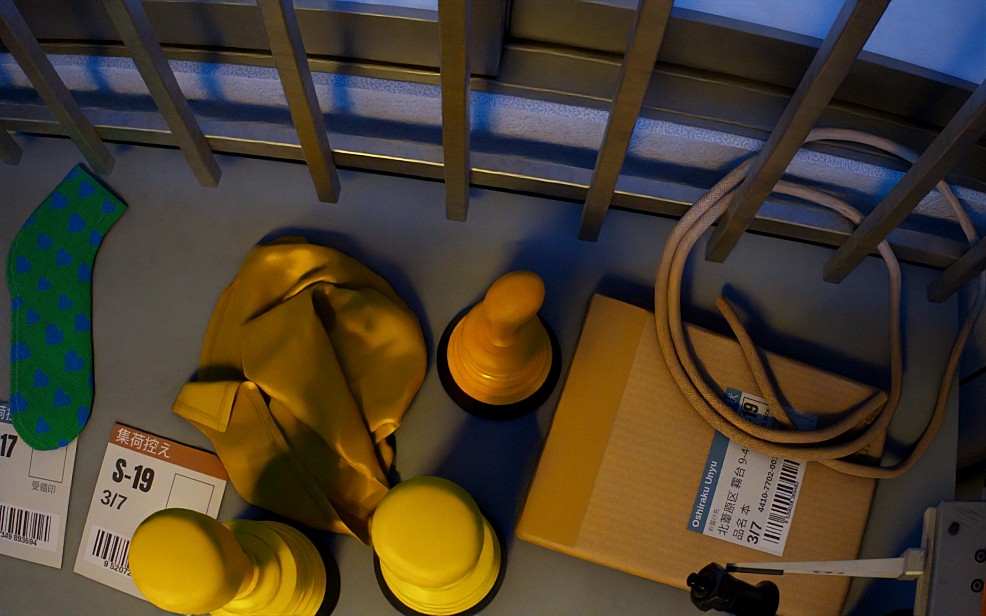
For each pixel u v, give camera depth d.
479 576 0.562
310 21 0.631
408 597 0.559
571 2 0.625
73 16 0.647
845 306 0.732
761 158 0.564
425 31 0.625
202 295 0.728
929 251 0.653
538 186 0.676
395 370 0.696
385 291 0.724
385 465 0.678
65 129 0.655
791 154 0.536
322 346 0.685
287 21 0.493
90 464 0.680
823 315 0.730
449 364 0.691
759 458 0.664
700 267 0.742
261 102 0.706
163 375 0.706
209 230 0.747
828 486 0.658
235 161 0.768
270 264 0.719
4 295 0.726
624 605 0.653
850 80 0.641
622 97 0.515
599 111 0.664
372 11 0.615
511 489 0.682
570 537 0.645
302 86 0.557
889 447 0.693
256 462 0.665
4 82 0.713
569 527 0.648
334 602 0.648
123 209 0.749
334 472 0.668
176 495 0.672
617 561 0.641
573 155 0.715
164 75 0.572
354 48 0.658
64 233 0.739
